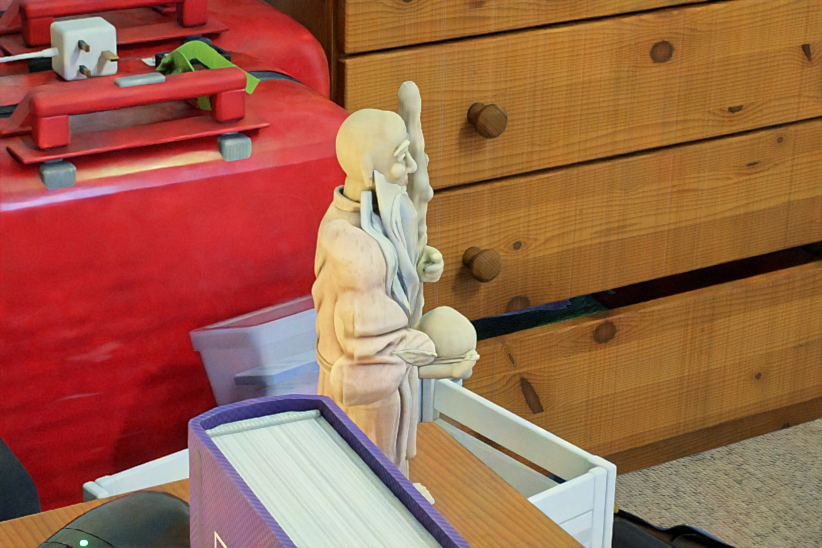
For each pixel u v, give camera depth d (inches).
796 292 96.07
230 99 64.17
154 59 71.05
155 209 63.67
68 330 63.75
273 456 16.09
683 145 92.35
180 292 65.20
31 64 71.56
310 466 15.95
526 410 89.88
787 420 102.55
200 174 64.12
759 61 92.47
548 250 89.98
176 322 65.53
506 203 87.82
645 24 88.29
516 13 84.55
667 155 91.61
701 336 93.86
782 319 96.23
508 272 89.24
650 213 92.32
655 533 83.69
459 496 35.66
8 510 54.76
